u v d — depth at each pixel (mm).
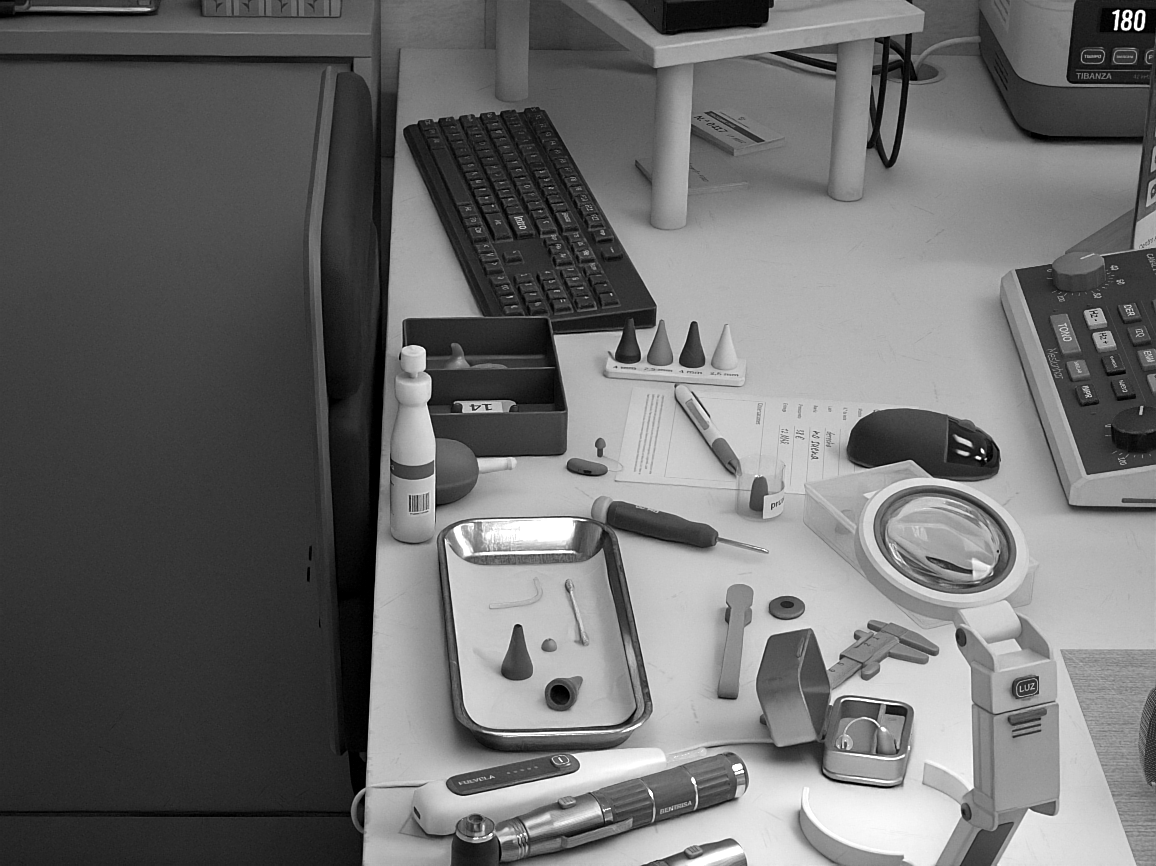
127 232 2503
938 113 2657
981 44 2743
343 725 2020
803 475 2014
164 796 2772
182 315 2541
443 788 1617
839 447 2053
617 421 2082
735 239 2383
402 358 1862
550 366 2136
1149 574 1905
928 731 1729
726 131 2580
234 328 2549
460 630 1790
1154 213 2329
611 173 2504
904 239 2393
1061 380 2096
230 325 2548
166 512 2631
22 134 2458
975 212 2449
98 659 2699
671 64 2296
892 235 2400
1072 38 2535
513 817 1625
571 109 2640
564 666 1780
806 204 2454
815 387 2141
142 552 2649
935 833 1634
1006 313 2249
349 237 1886
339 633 1990
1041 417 2088
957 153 2569
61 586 2662
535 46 2800
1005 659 1478
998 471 2029
